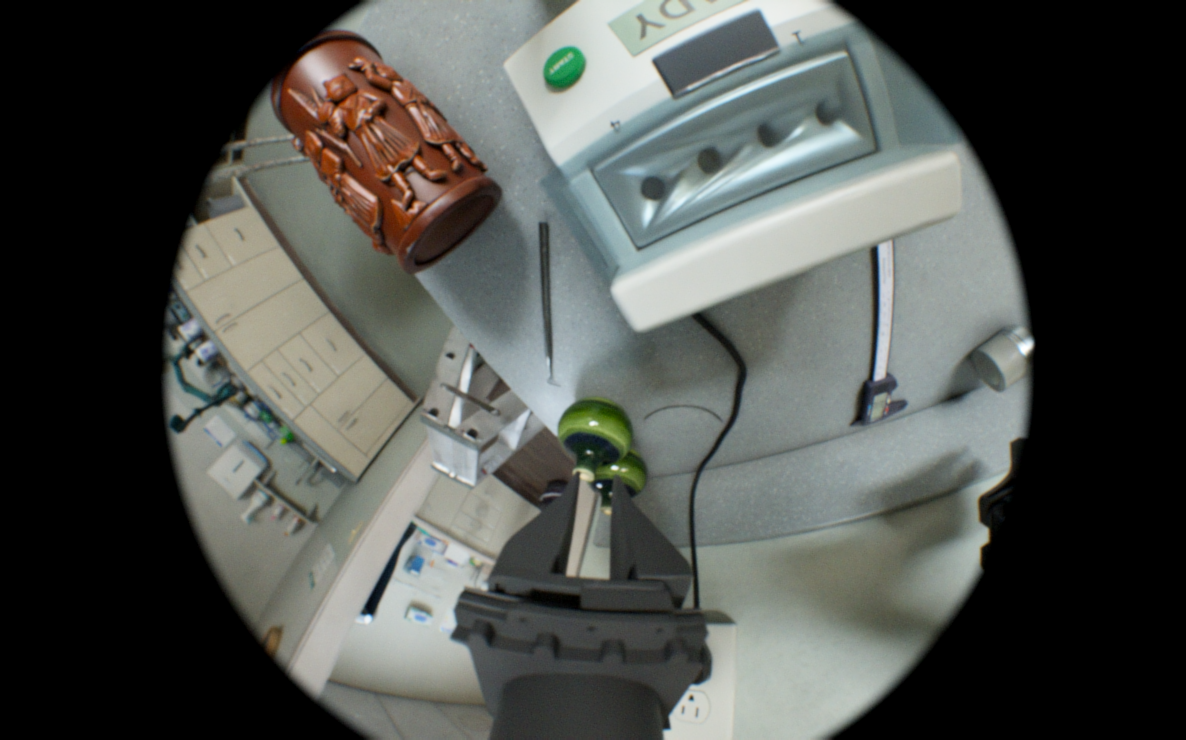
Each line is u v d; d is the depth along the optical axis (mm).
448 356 891
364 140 87
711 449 303
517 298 229
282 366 1167
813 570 183
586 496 412
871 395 192
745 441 283
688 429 289
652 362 242
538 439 2032
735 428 273
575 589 69
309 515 1337
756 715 112
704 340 216
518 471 2509
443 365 838
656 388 261
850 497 196
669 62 54
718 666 149
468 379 1295
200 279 720
